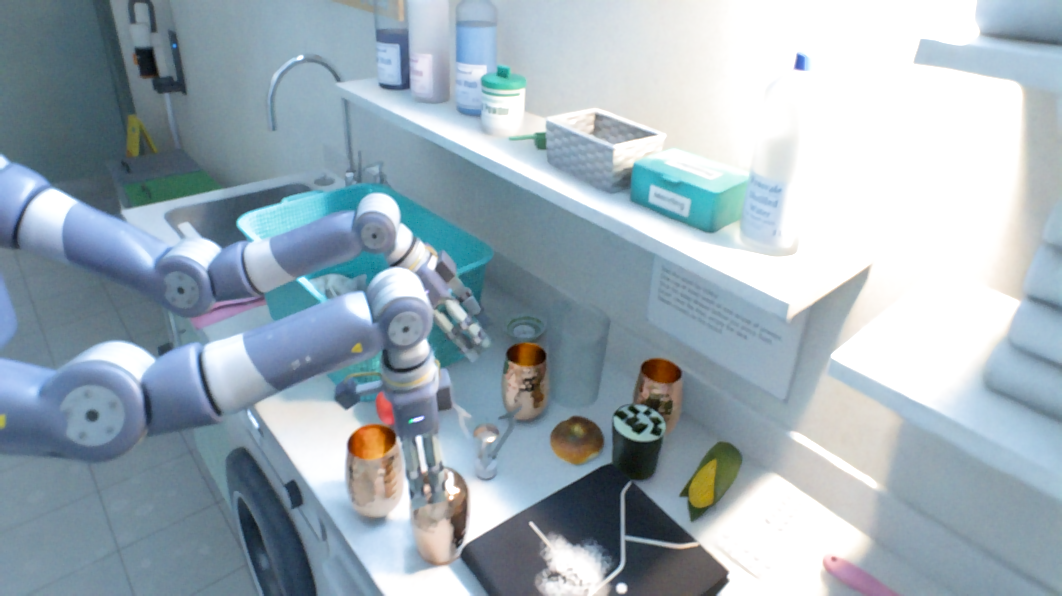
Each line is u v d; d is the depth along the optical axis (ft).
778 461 3.620
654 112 3.740
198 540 6.876
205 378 2.194
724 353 3.768
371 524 3.238
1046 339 1.903
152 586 6.402
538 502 3.251
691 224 3.029
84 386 2.050
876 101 2.812
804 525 3.357
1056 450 1.851
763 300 2.578
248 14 8.154
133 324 10.173
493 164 3.710
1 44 11.393
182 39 10.667
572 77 4.164
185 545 6.816
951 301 2.558
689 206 3.009
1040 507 2.728
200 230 6.441
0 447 2.037
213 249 3.391
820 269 2.739
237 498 5.064
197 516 7.137
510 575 2.887
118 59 12.144
